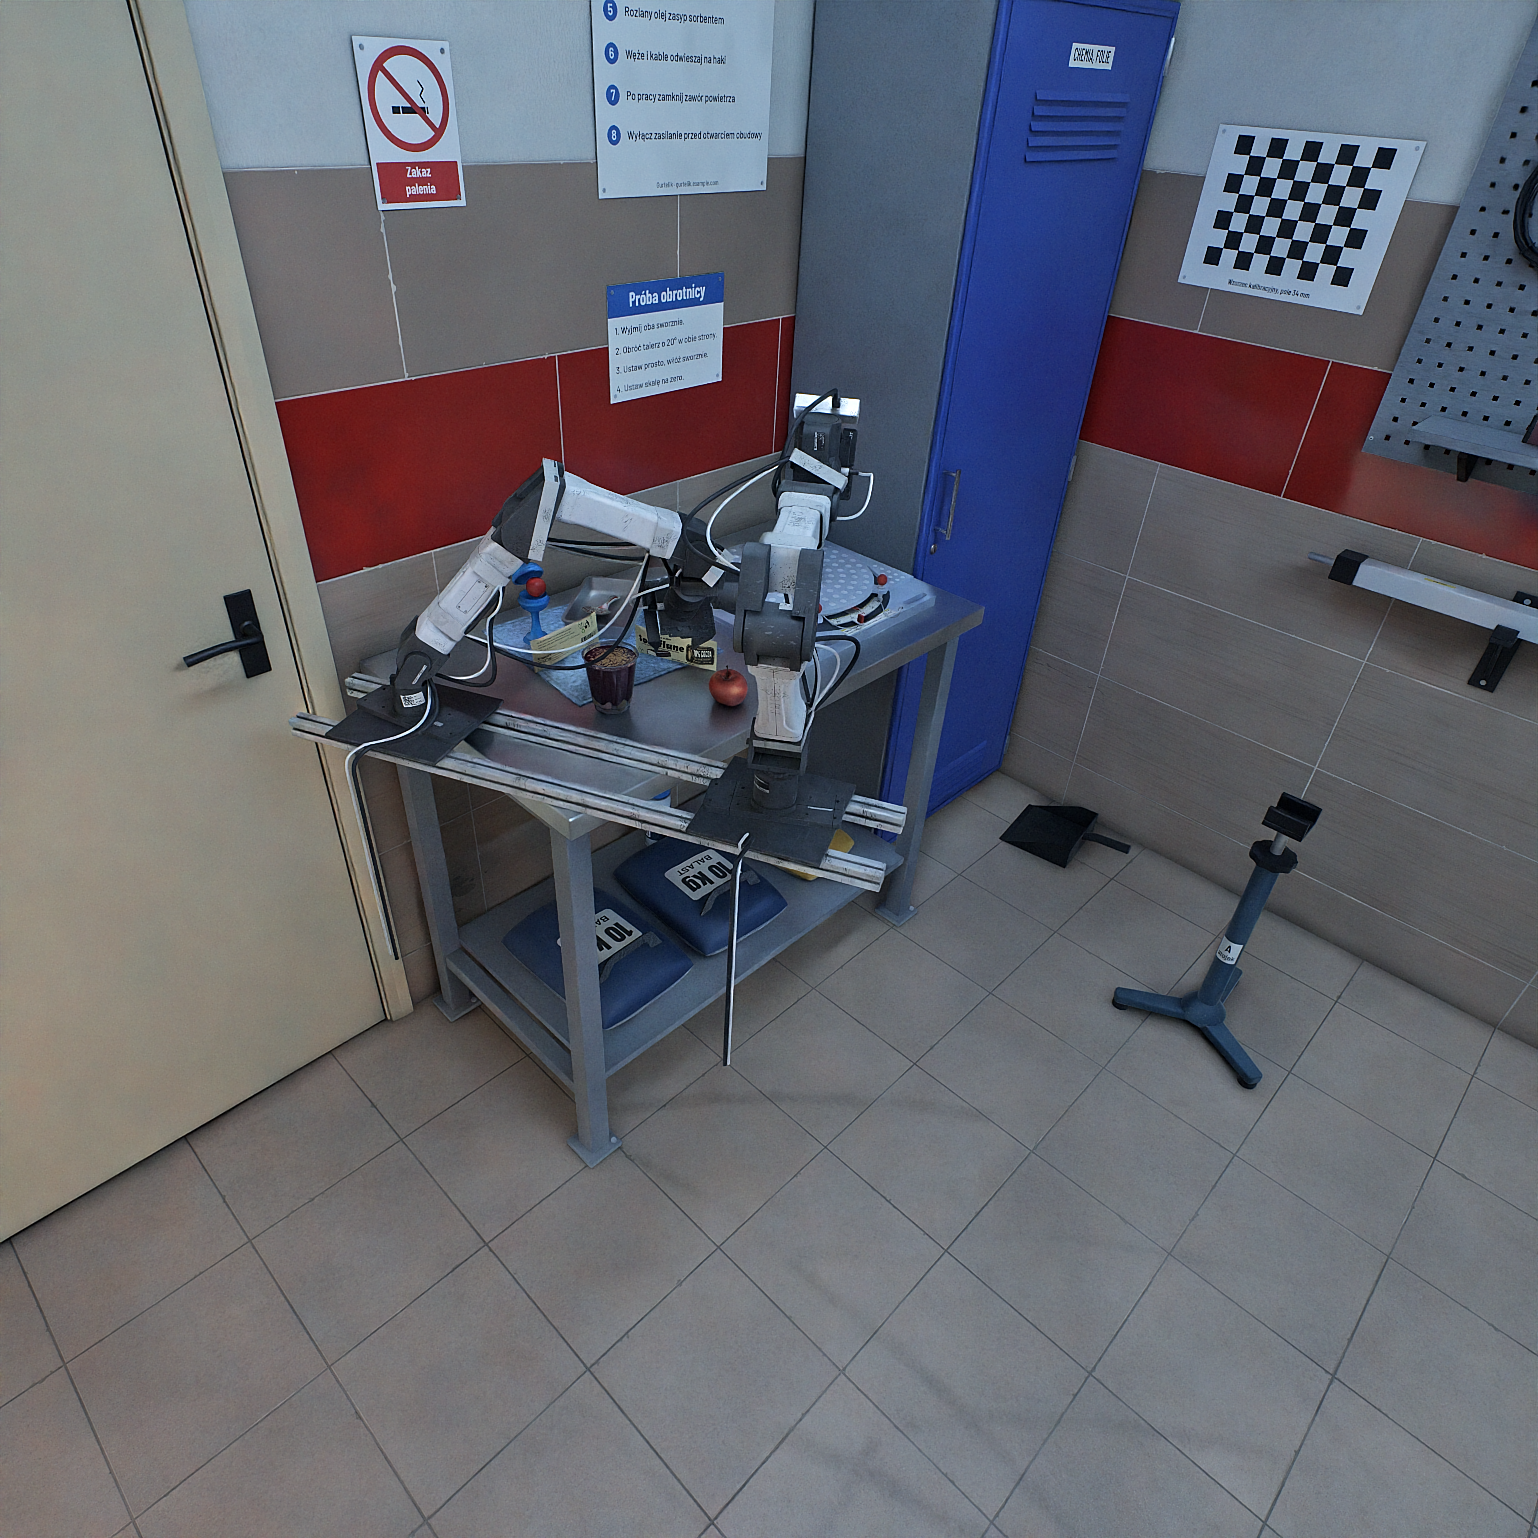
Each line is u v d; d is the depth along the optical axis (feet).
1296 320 6.971
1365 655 7.511
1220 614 8.161
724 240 6.483
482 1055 7.205
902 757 8.508
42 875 5.146
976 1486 5.174
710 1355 5.626
